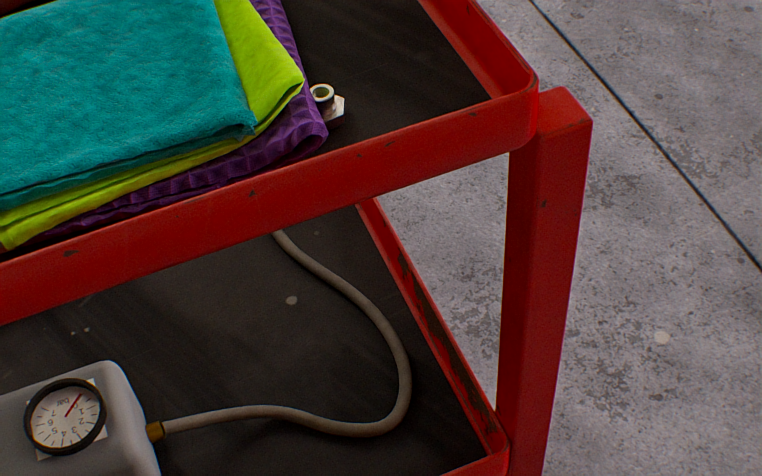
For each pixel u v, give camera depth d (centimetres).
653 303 133.3
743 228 141.0
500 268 139.6
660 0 179.5
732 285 134.2
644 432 120.2
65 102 42.8
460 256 141.7
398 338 74.4
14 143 41.2
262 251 82.4
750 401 121.6
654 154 152.5
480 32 44.2
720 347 127.5
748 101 159.3
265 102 41.3
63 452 60.8
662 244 140.2
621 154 153.0
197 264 82.0
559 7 179.8
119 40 45.6
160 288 80.5
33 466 60.8
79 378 65.2
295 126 40.5
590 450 119.2
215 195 37.2
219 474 68.7
